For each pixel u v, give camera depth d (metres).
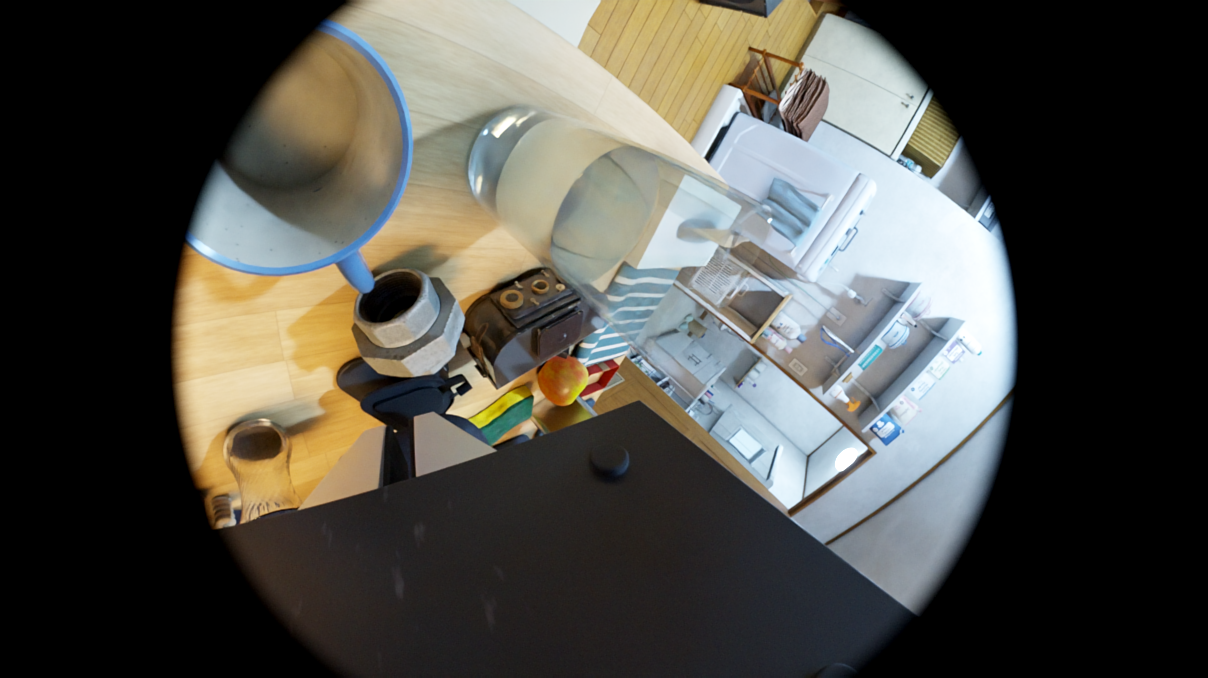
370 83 0.082
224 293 0.120
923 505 1.315
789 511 2.133
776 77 1.539
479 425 0.402
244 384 0.156
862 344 1.623
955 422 1.333
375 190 0.103
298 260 0.087
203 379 0.129
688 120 1.333
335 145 0.121
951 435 1.352
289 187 0.116
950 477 1.243
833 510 1.891
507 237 0.257
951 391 1.342
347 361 0.216
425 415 0.092
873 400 1.609
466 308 0.278
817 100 1.143
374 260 0.185
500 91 0.167
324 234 0.099
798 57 1.502
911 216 1.356
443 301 0.197
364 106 0.106
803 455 3.641
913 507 1.387
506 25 0.137
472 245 0.237
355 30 0.093
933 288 1.349
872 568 1.332
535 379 0.471
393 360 0.171
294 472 0.232
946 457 1.370
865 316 1.638
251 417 0.171
